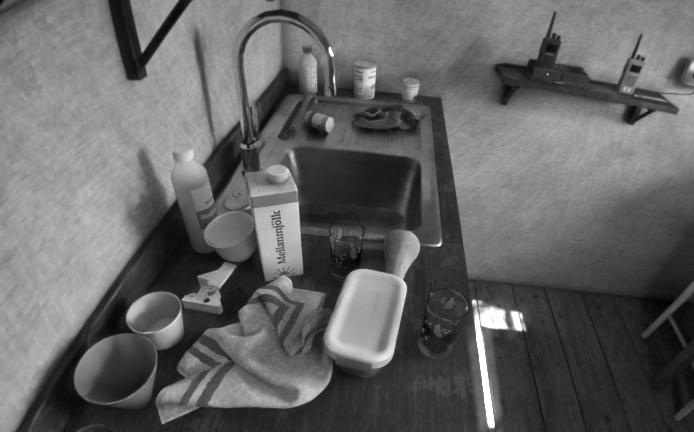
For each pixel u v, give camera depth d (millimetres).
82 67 451
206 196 652
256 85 1113
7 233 378
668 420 1472
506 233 1786
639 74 1133
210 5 759
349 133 1131
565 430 1440
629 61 1119
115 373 493
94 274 535
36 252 424
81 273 507
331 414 513
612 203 1612
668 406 1519
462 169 1583
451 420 516
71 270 487
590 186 1569
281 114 1191
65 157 451
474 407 531
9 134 361
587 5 1115
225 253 662
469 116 1427
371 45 1287
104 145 521
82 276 510
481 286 1978
